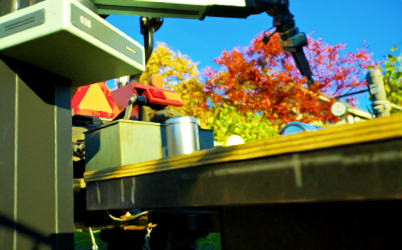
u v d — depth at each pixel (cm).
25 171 86.4
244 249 76.1
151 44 254.5
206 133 174.8
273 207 71.9
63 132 100.9
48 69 96.6
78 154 193.6
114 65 98.0
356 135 30.0
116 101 256.7
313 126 76.0
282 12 109.0
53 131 97.2
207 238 345.8
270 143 35.9
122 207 53.7
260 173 36.8
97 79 108.5
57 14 75.6
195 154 43.2
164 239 223.8
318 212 65.2
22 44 80.0
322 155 32.2
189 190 43.9
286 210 69.8
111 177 55.9
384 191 28.4
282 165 35.0
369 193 29.2
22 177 85.3
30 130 89.8
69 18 75.9
